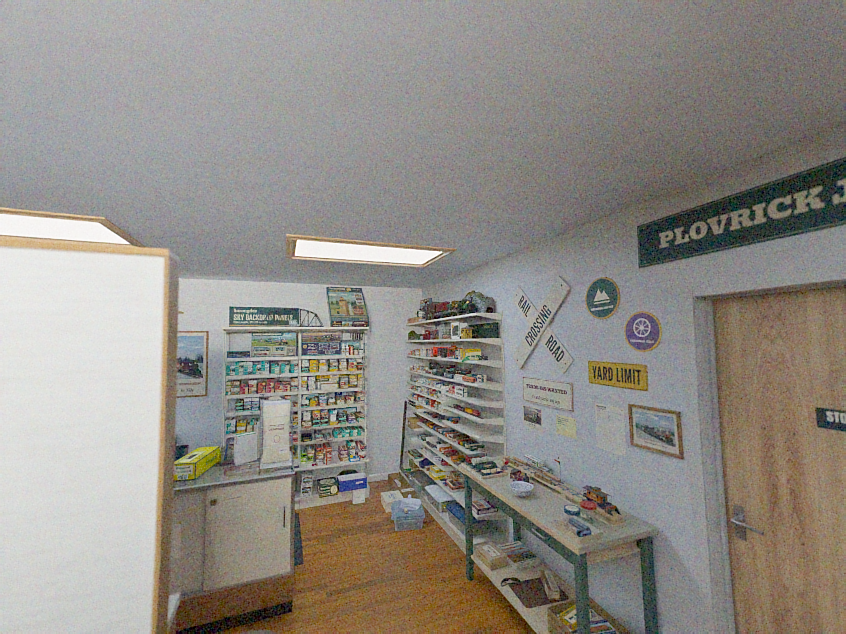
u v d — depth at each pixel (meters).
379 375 5.122
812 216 1.449
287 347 4.496
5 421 0.911
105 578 0.961
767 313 1.670
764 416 1.679
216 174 1.709
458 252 3.236
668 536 1.971
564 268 2.685
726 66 1.088
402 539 3.537
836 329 1.472
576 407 2.569
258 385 4.337
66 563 0.937
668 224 1.964
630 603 2.185
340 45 0.981
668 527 1.971
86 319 0.973
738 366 1.770
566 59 1.041
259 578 2.542
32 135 1.402
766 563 1.679
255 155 1.540
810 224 1.454
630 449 2.177
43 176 1.734
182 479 2.532
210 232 2.586
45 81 1.121
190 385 4.328
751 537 1.728
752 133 1.443
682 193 1.909
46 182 1.796
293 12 0.886
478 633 2.411
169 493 1.069
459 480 3.789
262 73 1.080
